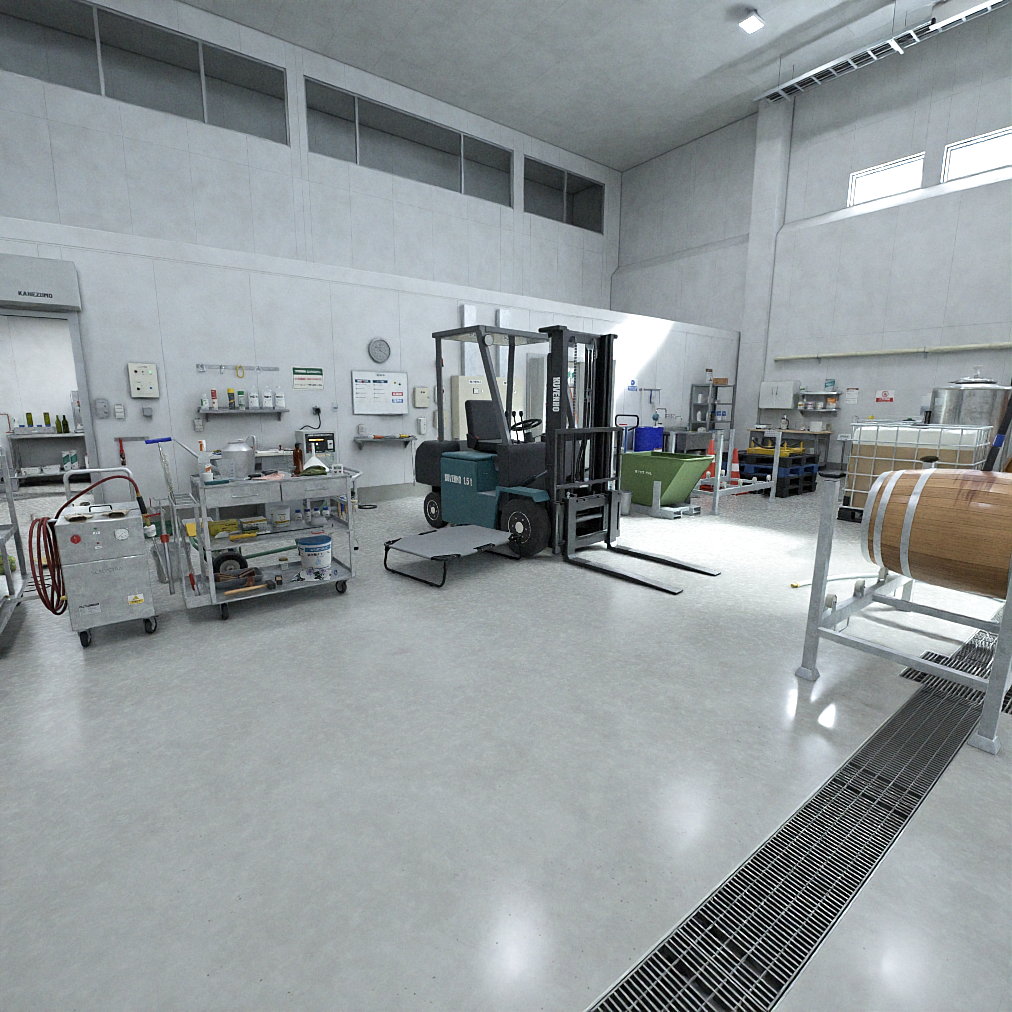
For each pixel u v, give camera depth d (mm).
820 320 10650
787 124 10762
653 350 10327
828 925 1367
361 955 1288
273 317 6149
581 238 14062
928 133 9082
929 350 9158
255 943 1312
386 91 10410
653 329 10228
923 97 9070
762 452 8331
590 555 4797
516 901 1438
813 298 10708
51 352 8847
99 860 1544
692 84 10464
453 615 3415
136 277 5310
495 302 7959
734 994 1204
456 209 11746
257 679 2599
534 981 1232
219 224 9091
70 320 4994
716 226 12507
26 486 8550
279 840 1634
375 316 6882
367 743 2116
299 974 1241
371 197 10582
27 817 1699
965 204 8603
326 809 1764
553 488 4414
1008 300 8322
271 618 3343
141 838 1629
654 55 9593
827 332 10571
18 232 4725
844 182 10233
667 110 11426
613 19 8685
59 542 2714
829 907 1416
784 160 10899
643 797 1830
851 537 5500
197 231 8914
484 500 5002
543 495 4567
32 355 8705
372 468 7200
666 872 1530
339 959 1278
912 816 1734
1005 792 1836
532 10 8499
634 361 10044
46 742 2085
